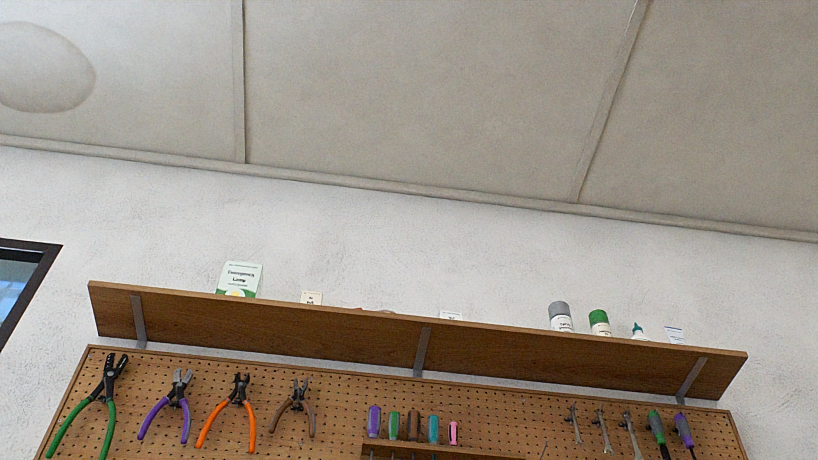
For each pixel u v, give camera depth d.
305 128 2.490
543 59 2.298
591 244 2.536
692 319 2.313
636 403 1.990
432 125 2.469
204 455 1.705
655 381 2.019
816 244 2.713
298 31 2.257
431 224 2.503
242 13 2.215
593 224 2.625
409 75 2.347
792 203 2.648
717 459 1.889
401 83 2.367
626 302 2.333
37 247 2.174
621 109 2.409
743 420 2.028
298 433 1.783
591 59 2.293
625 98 2.382
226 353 1.968
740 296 2.430
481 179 2.614
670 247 2.582
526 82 2.353
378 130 2.488
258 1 2.196
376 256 2.342
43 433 1.718
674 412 1.988
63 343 1.922
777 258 2.616
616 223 2.648
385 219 2.490
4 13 2.243
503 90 2.374
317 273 2.247
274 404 1.837
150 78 2.379
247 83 2.382
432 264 2.348
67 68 2.362
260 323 1.903
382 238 2.413
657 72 2.317
